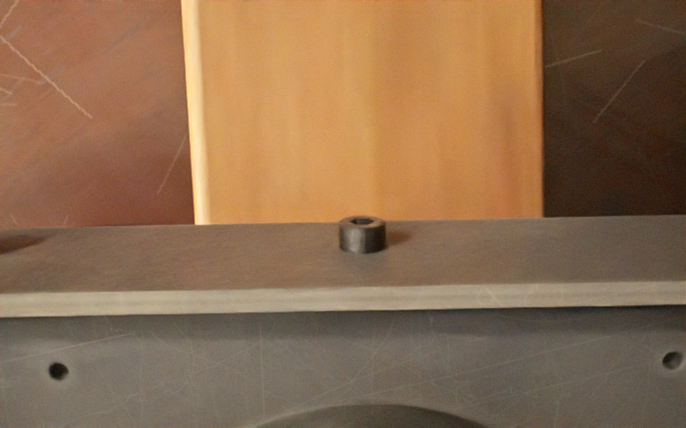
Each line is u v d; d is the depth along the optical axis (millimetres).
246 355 82
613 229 86
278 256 79
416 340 82
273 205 104
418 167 106
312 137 103
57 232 89
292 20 101
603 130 183
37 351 82
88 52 167
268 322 81
